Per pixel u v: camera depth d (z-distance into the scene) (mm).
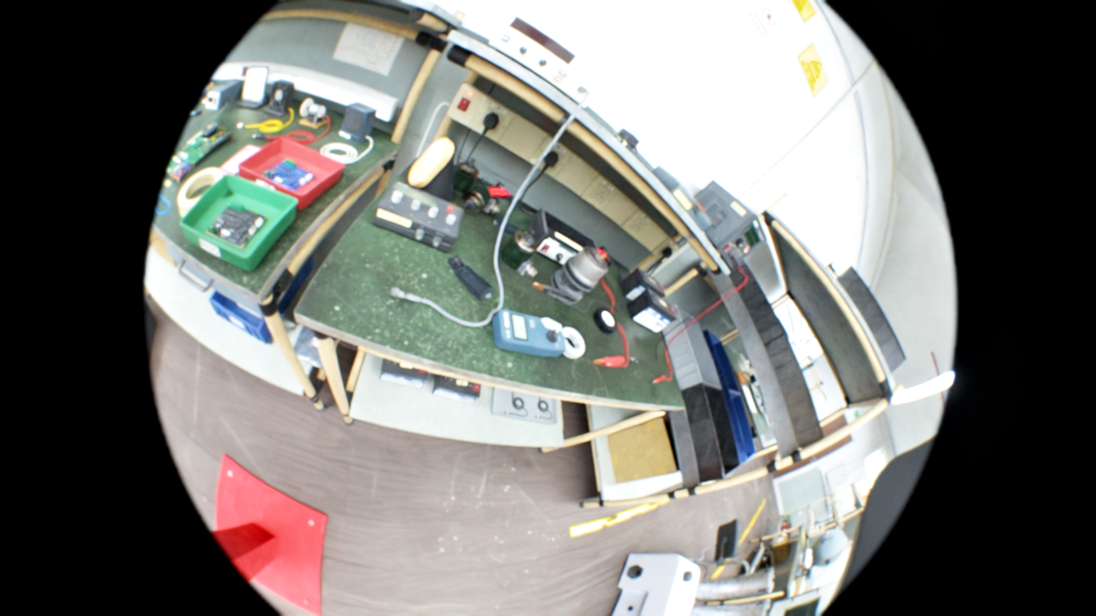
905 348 910
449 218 397
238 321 367
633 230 772
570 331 490
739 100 489
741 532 1639
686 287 1179
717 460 705
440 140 402
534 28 258
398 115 503
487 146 625
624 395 517
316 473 490
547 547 802
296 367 369
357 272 294
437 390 743
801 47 247
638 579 746
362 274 298
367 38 299
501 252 520
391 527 546
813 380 3336
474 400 807
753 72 401
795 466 2965
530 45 283
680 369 990
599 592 731
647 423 1015
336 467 552
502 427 864
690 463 771
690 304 1296
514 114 484
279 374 449
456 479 802
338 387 403
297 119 316
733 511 1773
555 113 359
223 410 317
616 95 529
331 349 296
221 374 361
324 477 503
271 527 243
